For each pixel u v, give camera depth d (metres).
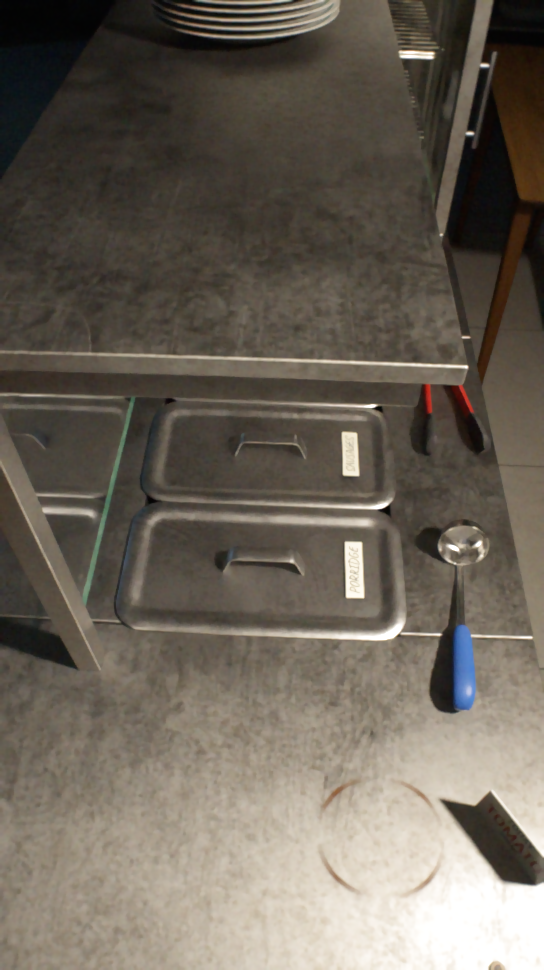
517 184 1.654
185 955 0.553
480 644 0.733
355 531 0.822
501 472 2.051
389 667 0.716
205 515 0.832
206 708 0.687
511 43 4.370
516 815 0.624
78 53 4.180
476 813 0.625
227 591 0.769
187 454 0.896
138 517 0.829
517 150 1.771
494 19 4.352
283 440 0.873
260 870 0.595
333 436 0.918
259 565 0.791
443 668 0.715
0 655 0.720
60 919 0.568
